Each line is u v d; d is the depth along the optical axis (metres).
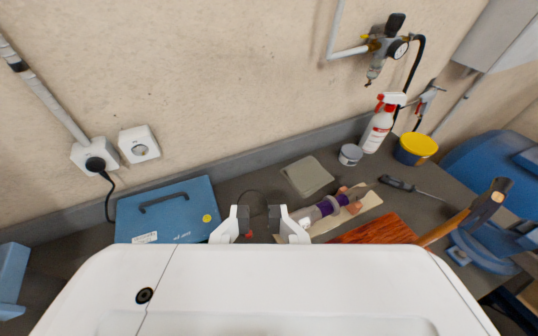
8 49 0.315
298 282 0.103
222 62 0.477
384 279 0.102
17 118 0.403
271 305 0.094
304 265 0.110
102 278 0.108
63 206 0.594
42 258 0.605
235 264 0.112
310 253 0.116
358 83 0.701
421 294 0.096
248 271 0.109
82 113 0.441
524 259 0.498
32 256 0.610
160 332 0.089
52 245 0.629
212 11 0.401
